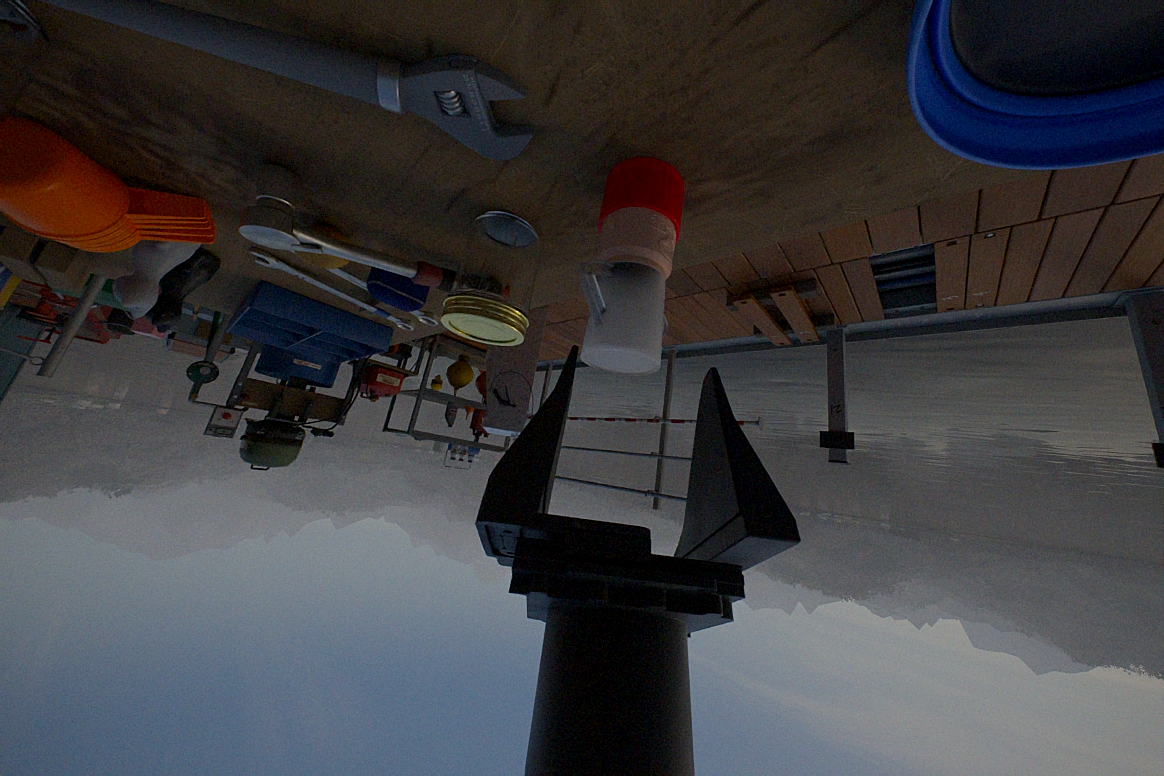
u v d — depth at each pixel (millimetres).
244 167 327
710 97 209
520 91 217
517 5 181
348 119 261
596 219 323
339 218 381
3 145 289
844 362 2128
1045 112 180
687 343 2764
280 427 2525
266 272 546
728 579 132
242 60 198
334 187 335
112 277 676
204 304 753
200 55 231
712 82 201
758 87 200
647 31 183
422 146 274
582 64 202
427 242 400
